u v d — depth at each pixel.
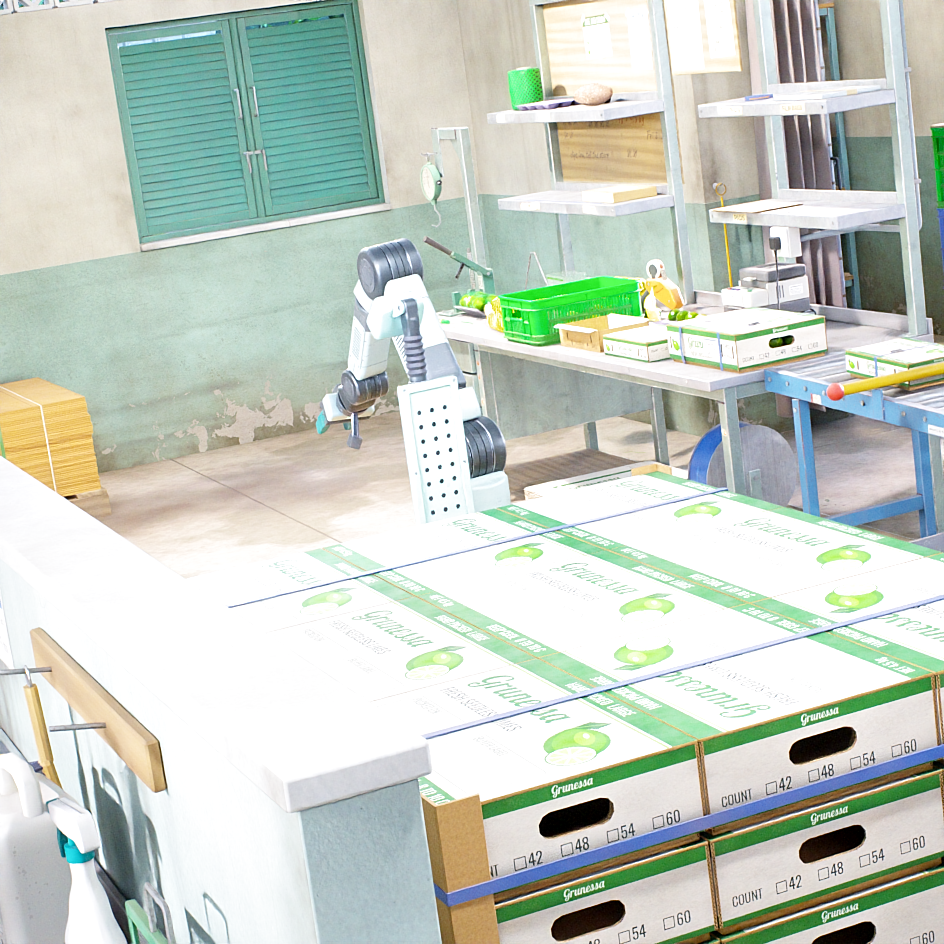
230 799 2.108
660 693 2.441
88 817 2.430
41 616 2.902
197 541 8.857
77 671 2.671
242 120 10.807
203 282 10.758
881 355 5.730
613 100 7.752
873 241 11.740
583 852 2.235
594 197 7.604
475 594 2.974
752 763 2.305
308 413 11.078
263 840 2.018
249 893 2.113
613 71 7.794
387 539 3.371
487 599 2.939
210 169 10.785
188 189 10.755
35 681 3.057
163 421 10.774
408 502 9.050
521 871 2.198
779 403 9.283
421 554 3.244
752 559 2.959
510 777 2.236
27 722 3.201
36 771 2.802
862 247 11.851
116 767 2.622
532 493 7.697
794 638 2.568
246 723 2.038
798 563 2.907
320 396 11.092
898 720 2.375
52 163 10.375
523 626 2.785
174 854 2.407
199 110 10.723
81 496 9.576
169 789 2.363
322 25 10.917
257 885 2.076
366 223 11.063
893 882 2.406
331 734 1.971
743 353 6.055
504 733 2.377
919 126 11.137
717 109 6.614
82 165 10.435
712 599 2.790
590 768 2.230
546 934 2.232
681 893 2.292
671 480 3.512
